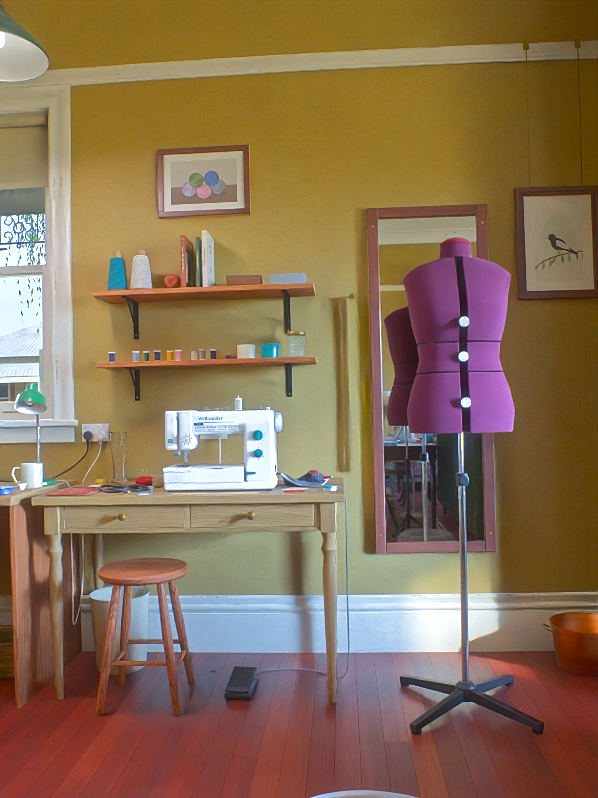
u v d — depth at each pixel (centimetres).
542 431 284.0
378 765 193.9
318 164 291.1
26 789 183.9
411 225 286.7
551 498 283.5
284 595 290.1
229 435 292.6
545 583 283.3
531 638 281.8
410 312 231.3
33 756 202.3
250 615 289.5
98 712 229.2
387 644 285.6
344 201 290.2
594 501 282.3
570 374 283.4
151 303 295.3
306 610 288.3
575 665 253.8
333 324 290.1
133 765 196.6
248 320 292.5
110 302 294.0
